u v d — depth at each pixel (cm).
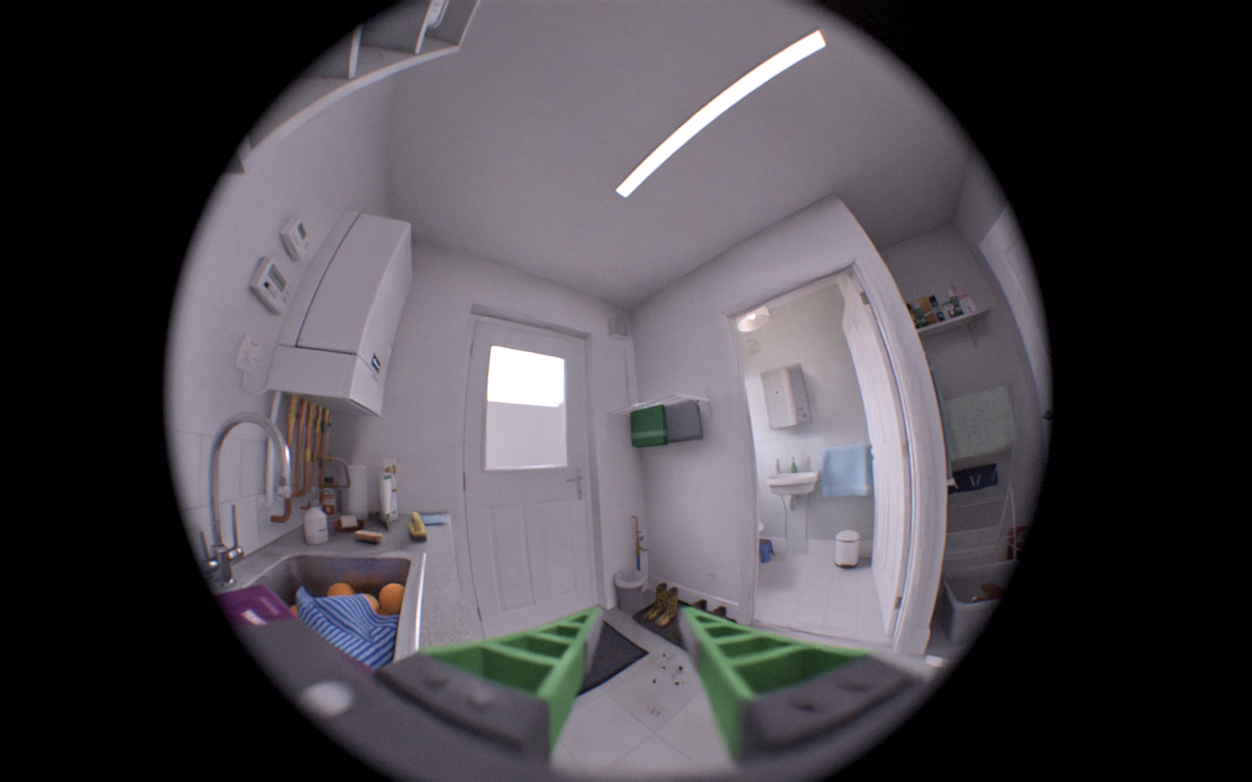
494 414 133.4
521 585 114.1
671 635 98.1
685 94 49.2
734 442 126.2
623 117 60.9
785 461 185.4
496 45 26.6
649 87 47.9
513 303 144.1
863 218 83.4
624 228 124.1
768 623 87.5
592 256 146.6
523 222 112.9
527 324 159.3
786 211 98.1
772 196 90.8
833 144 50.6
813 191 79.8
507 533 119.5
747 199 96.4
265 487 24.7
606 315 195.3
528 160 77.0
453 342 115.8
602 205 107.3
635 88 48.6
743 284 128.3
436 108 42.5
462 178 77.9
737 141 65.6
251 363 21.4
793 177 75.9
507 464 131.4
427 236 105.5
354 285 48.4
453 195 85.5
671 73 41.5
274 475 29.3
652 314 191.9
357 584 32.6
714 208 106.0
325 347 41.7
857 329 102.3
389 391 90.1
